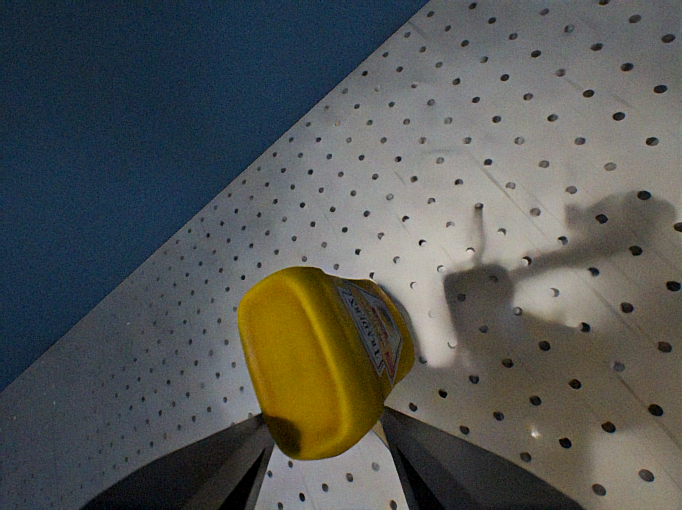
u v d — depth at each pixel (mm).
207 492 65
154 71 208
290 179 300
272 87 262
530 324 189
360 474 220
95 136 226
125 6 173
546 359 182
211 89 238
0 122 192
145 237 349
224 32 208
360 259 250
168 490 60
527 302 192
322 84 284
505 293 198
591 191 187
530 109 211
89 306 415
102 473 353
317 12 227
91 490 355
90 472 362
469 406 196
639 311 167
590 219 185
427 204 233
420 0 259
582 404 171
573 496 166
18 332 388
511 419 185
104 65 192
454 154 230
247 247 311
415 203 237
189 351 322
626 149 183
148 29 187
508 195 208
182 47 204
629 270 172
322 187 282
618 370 169
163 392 329
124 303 392
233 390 286
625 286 172
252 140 302
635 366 164
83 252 322
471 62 237
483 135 223
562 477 170
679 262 164
